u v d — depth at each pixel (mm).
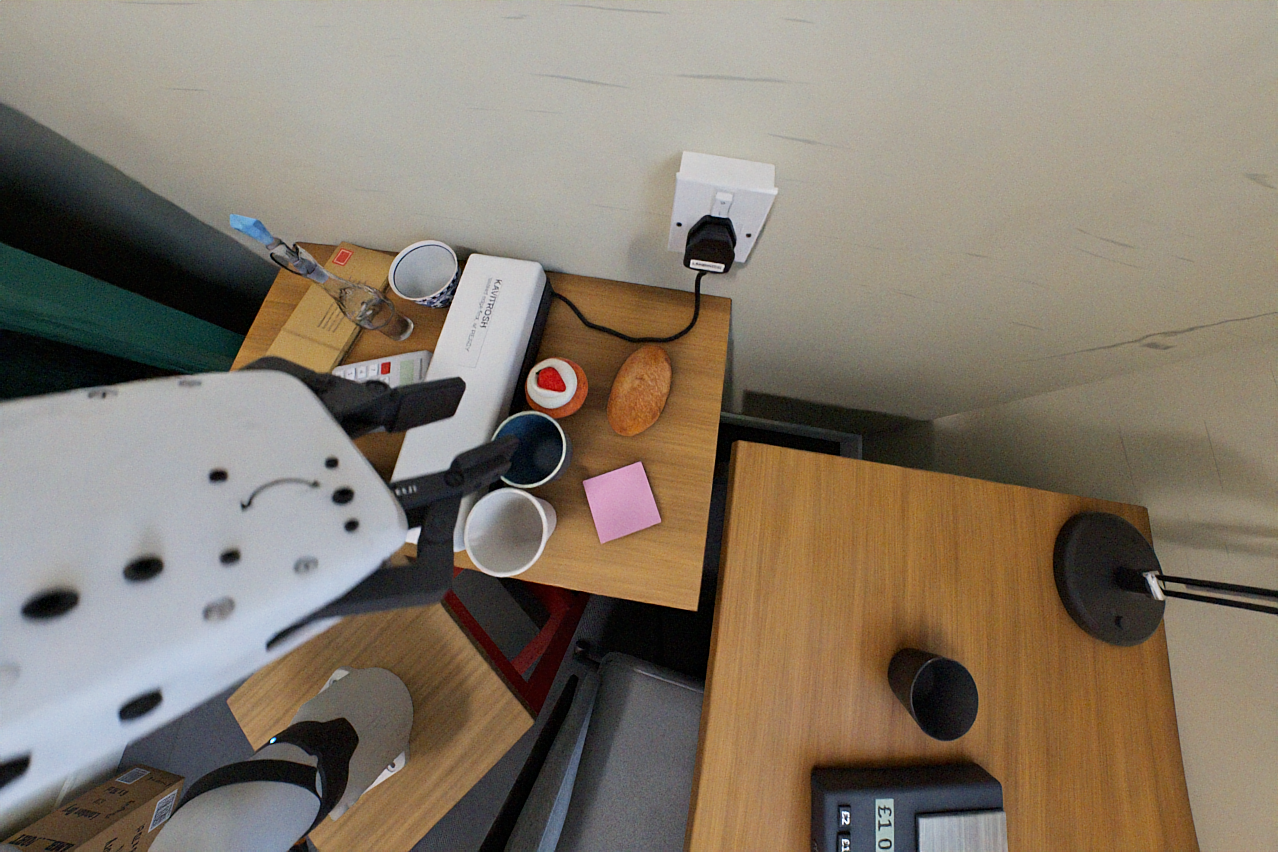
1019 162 210
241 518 81
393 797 426
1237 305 268
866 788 286
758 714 326
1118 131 175
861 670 336
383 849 409
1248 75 139
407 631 483
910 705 290
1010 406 597
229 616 69
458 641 481
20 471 60
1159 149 177
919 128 207
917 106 195
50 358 750
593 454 388
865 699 329
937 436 760
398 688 454
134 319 366
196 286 705
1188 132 165
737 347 593
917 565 364
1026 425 562
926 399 668
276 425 103
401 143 286
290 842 282
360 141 288
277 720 446
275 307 434
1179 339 332
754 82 202
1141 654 336
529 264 374
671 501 375
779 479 387
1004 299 345
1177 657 330
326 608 92
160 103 260
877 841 271
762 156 250
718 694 331
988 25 150
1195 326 307
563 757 364
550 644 673
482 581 796
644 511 362
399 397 154
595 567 357
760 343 562
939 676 326
